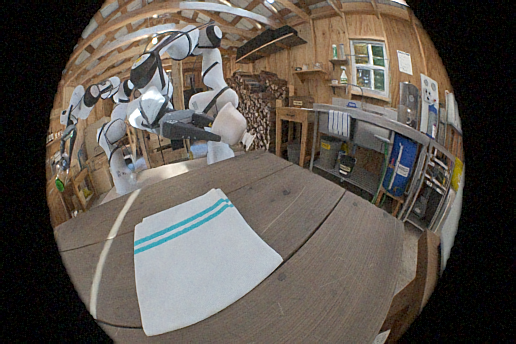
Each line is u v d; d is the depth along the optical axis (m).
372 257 0.110
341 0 0.675
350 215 0.190
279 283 0.117
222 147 0.647
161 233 0.165
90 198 0.896
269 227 0.192
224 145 0.654
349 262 0.119
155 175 0.685
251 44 2.211
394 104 0.873
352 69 1.217
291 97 1.839
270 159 0.417
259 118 2.083
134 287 0.077
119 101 0.465
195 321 0.069
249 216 0.214
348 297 0.080
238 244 0.162
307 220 0.197
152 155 1.065
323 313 0.075
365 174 1.301
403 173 0.698
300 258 0.142
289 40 1.632
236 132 0.253
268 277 0.125
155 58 0.209
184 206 0.227
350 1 0.584
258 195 0.263
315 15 1.169
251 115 2.286
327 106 1.186
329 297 0.089
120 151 0.481
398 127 0.601
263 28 2.072
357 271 0.103
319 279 0.112
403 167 0.691
